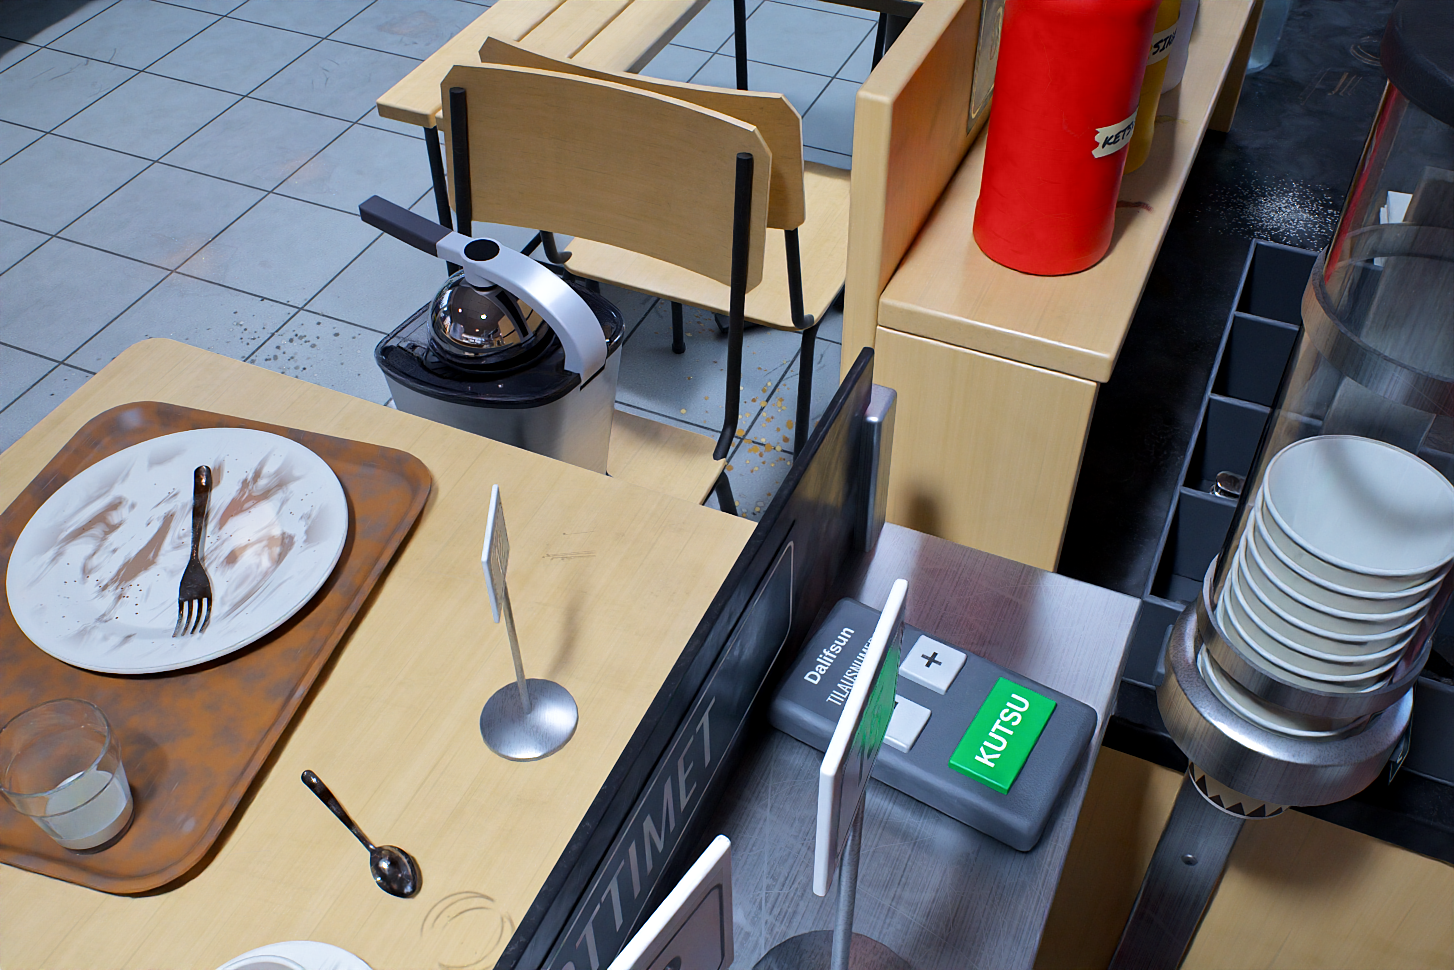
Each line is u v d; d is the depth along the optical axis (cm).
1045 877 53.8
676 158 149.0
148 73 320.2
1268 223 115.7
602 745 98.3
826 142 295.8
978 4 69.5
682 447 162.4
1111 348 64.5
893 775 55.4
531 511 114.9
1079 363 65.0
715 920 32.7
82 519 111.9
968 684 57.8
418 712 100.5
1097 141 63.1
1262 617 58.5
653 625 106.1
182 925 88.8
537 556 111.3
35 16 341.3
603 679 102.5
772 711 57.5
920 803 56.2
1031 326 65.7
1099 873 91.9
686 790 50.7
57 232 274.6
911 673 57.8
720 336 249.1
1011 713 56.2
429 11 341.1
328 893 90.3
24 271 265.3
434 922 88.8
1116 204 72.8
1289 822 80.5
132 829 93.2
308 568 107.3
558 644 104.9
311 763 97.5
